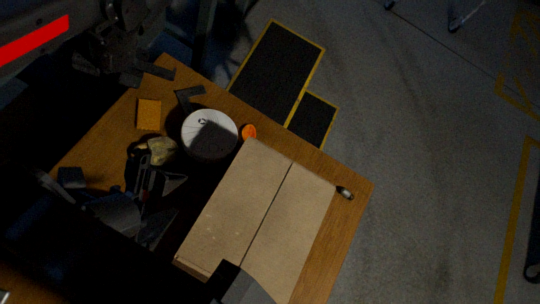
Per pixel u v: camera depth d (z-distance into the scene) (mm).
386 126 1861
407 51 2112
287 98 1156
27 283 571
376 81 1957
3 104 1015
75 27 338
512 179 1968
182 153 719
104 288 242
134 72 534
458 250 1704
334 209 767
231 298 223
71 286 248
